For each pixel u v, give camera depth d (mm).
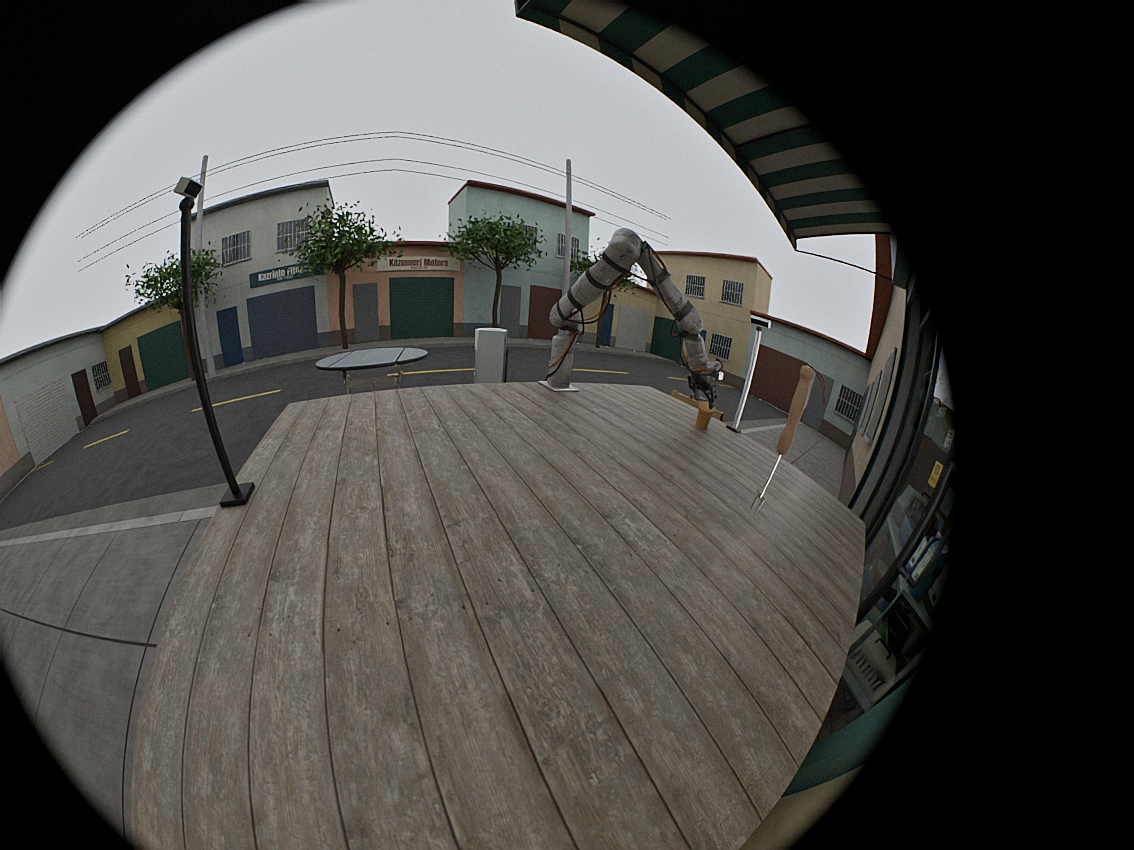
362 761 154
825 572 246
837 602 185
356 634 265
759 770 75
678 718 164
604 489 504
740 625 232
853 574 208
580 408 906
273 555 347
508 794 135
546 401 948
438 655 252
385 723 188
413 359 1983
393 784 140
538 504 466
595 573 340
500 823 113
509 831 106
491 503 467
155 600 932
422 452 611
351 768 147
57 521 1070
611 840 81
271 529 391
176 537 1363
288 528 396
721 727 137
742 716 136
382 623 280
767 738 99
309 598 297
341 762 150
